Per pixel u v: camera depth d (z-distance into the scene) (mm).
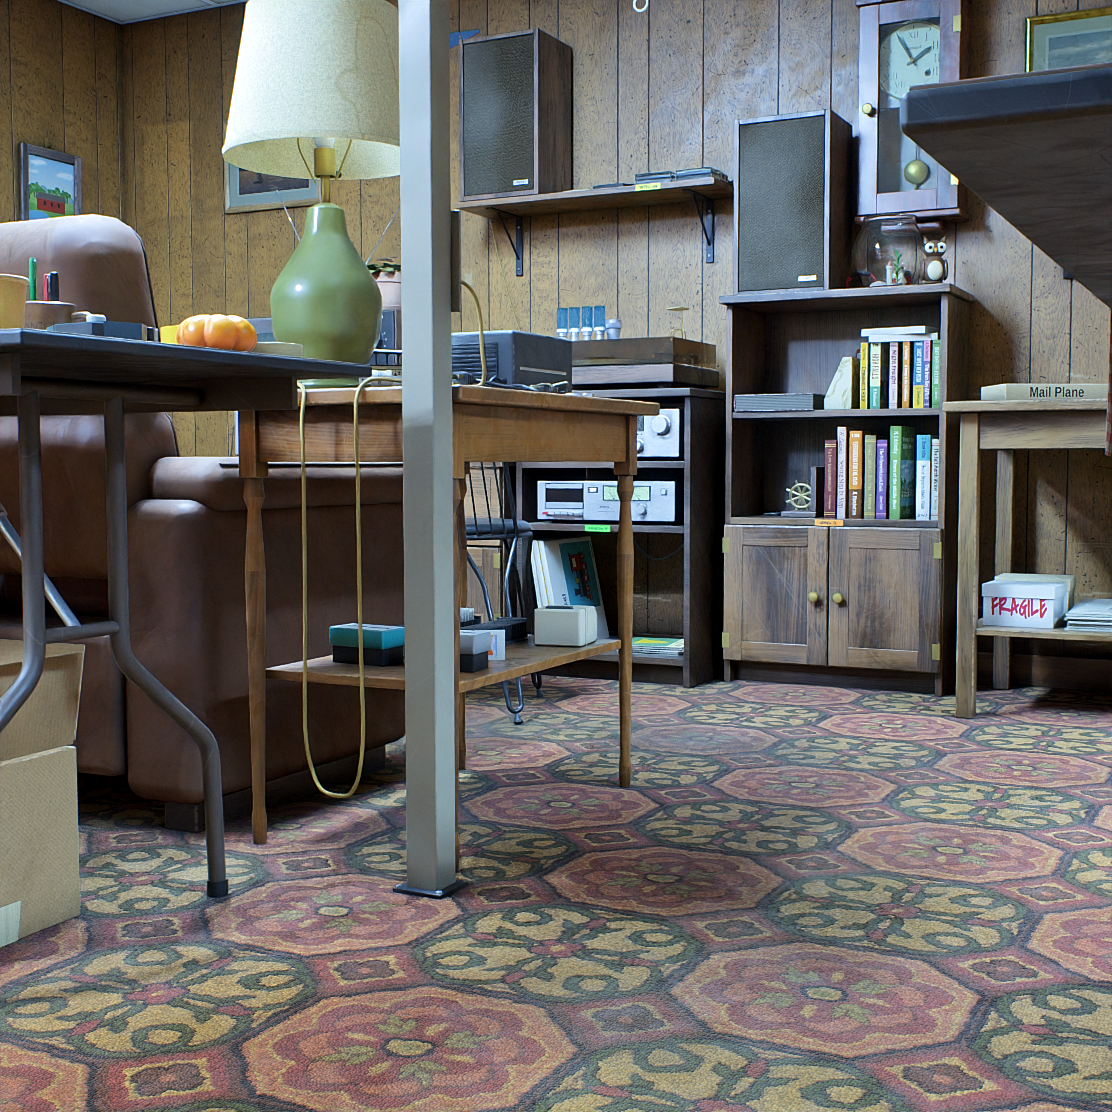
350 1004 1624
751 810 2527
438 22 1967
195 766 2335
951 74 3799
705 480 3955
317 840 2331
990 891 2047
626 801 2596
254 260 5024
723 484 4082
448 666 2040
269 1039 1526
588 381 3972
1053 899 2009
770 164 3894
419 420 1996
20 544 1820
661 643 4051
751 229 3929
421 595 2012
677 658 3917
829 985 1680
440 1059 1474
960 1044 1509
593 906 1981
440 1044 1512
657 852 2255
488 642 2303
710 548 4005
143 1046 1508
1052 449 3778
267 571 2473
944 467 3707
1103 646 3839
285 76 2143
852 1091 1397
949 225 3951
